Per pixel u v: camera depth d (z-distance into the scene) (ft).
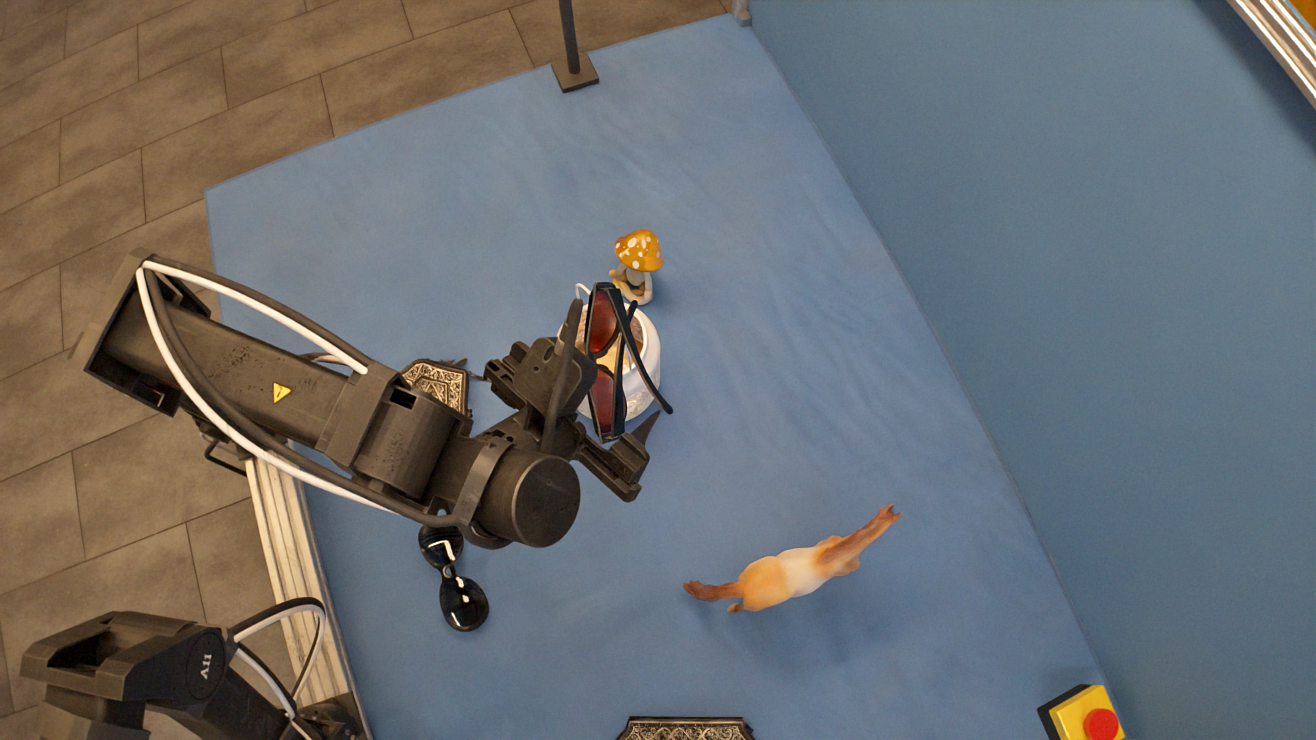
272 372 1.533
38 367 5.691
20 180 6.399
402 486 1.513
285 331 3.192
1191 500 1.948
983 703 2.646
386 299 3.238
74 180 6.364
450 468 1.628
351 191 3.436
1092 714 2.384
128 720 1.323
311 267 3.299
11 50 7.078
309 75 6.690
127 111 6.636
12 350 5.751
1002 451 2.950
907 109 2.715
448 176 3.454
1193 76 1.467
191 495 5.314
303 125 6.478
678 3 6.917
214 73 6.755
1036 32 1.904
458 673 2.710
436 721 2.649
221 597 5.056
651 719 2.613
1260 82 1.304
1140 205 1.789
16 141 6.582
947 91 2.428
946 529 2.877
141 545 5.178
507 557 2.859
